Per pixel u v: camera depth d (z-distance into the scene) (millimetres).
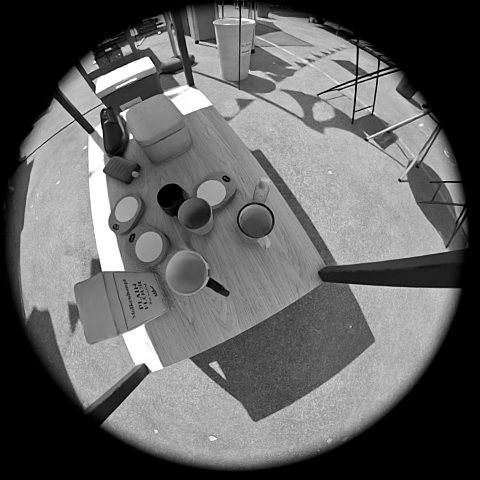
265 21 1781
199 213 415
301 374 507
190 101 585
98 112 968
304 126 853
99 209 444
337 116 899
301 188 726
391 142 853
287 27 1669
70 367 486
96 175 484
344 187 731
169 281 286
